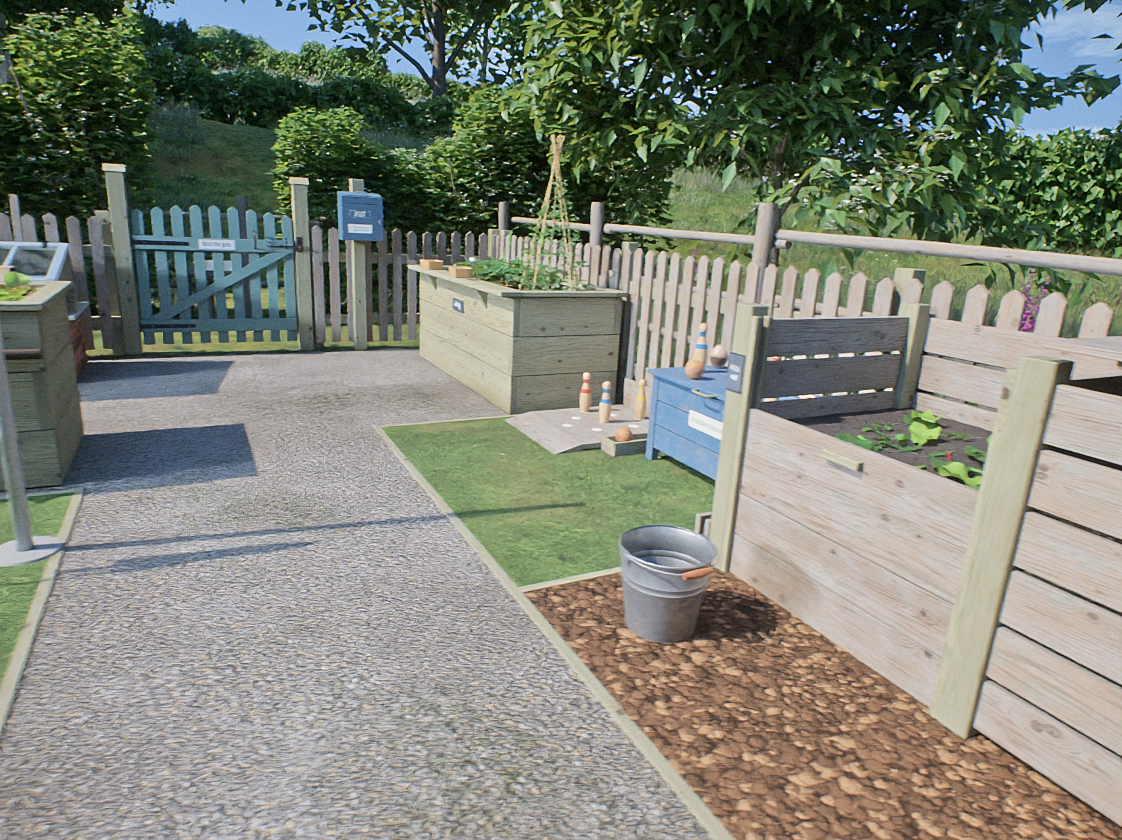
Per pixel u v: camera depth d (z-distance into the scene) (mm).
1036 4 5293
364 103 18967
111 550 2236
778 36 5089
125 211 4752
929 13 5890
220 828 1266
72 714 1523
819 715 1647
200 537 2356
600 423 3811
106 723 1503
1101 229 14198
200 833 1254
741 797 1396
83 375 4373
